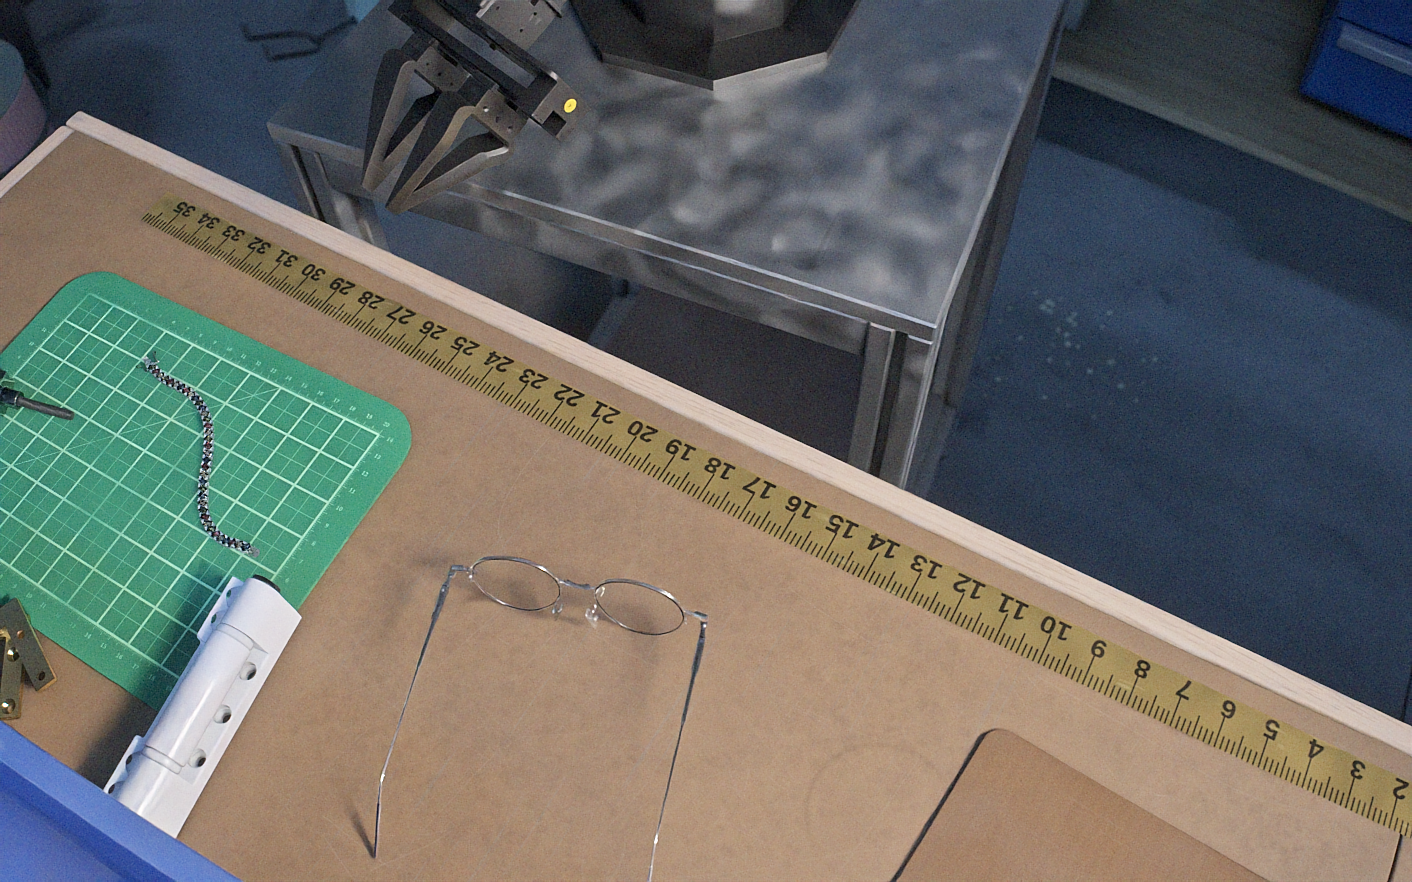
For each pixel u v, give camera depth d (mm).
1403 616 1444
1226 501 1545
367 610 611
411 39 642
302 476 654
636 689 588
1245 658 592
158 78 2057
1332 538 1511
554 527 639
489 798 556
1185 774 558
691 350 1377
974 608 610
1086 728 573
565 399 685
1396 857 530
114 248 758
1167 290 1751
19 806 544
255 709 579
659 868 537
